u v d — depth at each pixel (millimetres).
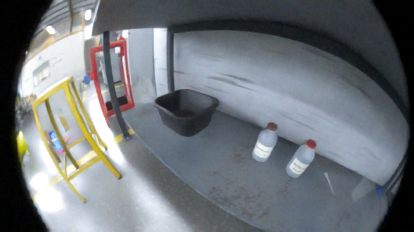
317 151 637
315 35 350
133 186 571
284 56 573
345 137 469
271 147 502
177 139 650
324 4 108
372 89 245
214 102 763
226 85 892
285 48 548
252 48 665
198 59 937
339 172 434
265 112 794
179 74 1138
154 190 584
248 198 397
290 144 666
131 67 1789
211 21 630
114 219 358
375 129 269
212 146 629
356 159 417
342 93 421
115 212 395
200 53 901
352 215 169
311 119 609
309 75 526
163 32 1030
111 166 530
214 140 669
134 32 1349
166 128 721
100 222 298
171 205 528
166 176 679
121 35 1511
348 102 407
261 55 653
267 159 568
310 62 492
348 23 102
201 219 483
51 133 406
